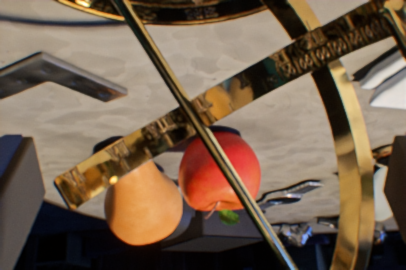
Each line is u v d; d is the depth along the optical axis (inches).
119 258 223.20
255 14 9.90
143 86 12.63
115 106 13.71
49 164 18.23
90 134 15.61
